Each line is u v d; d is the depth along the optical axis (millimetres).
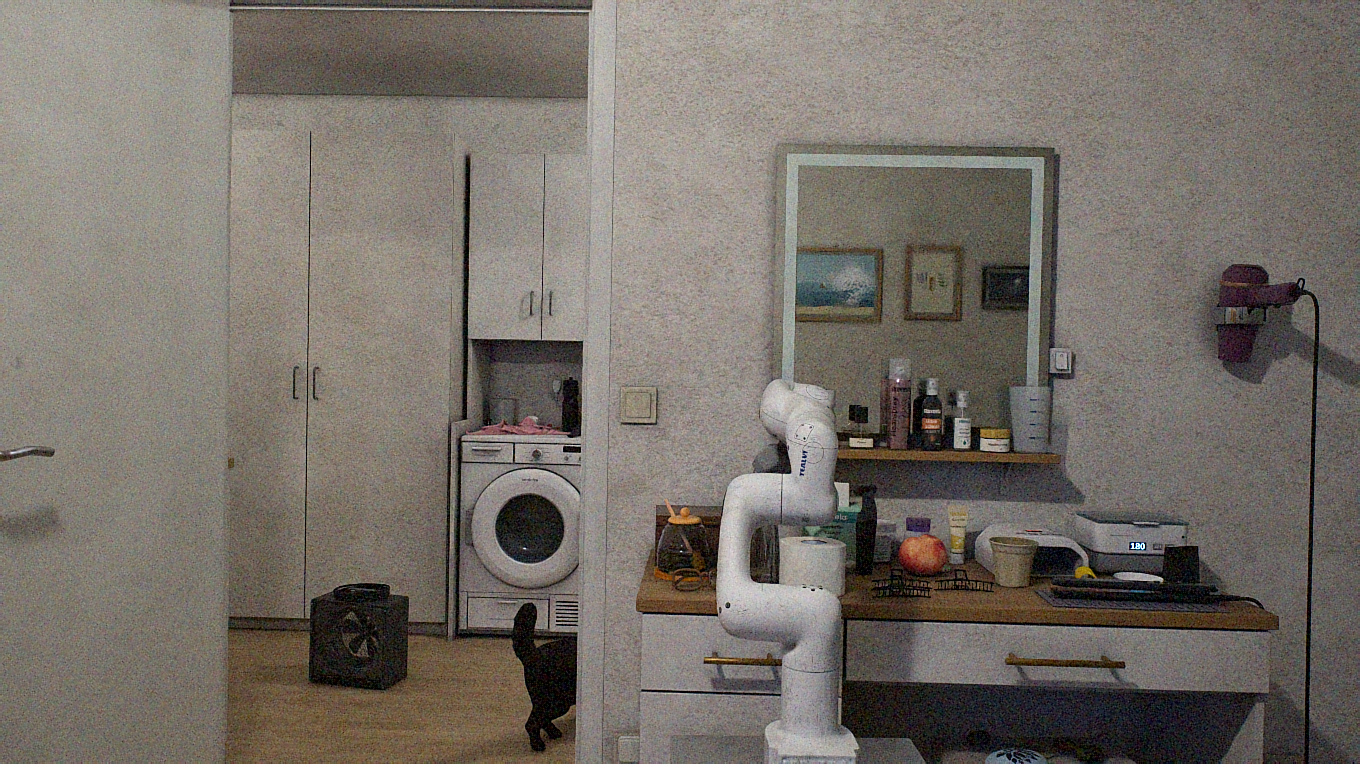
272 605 4187
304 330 4160
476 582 4152
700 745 1550
